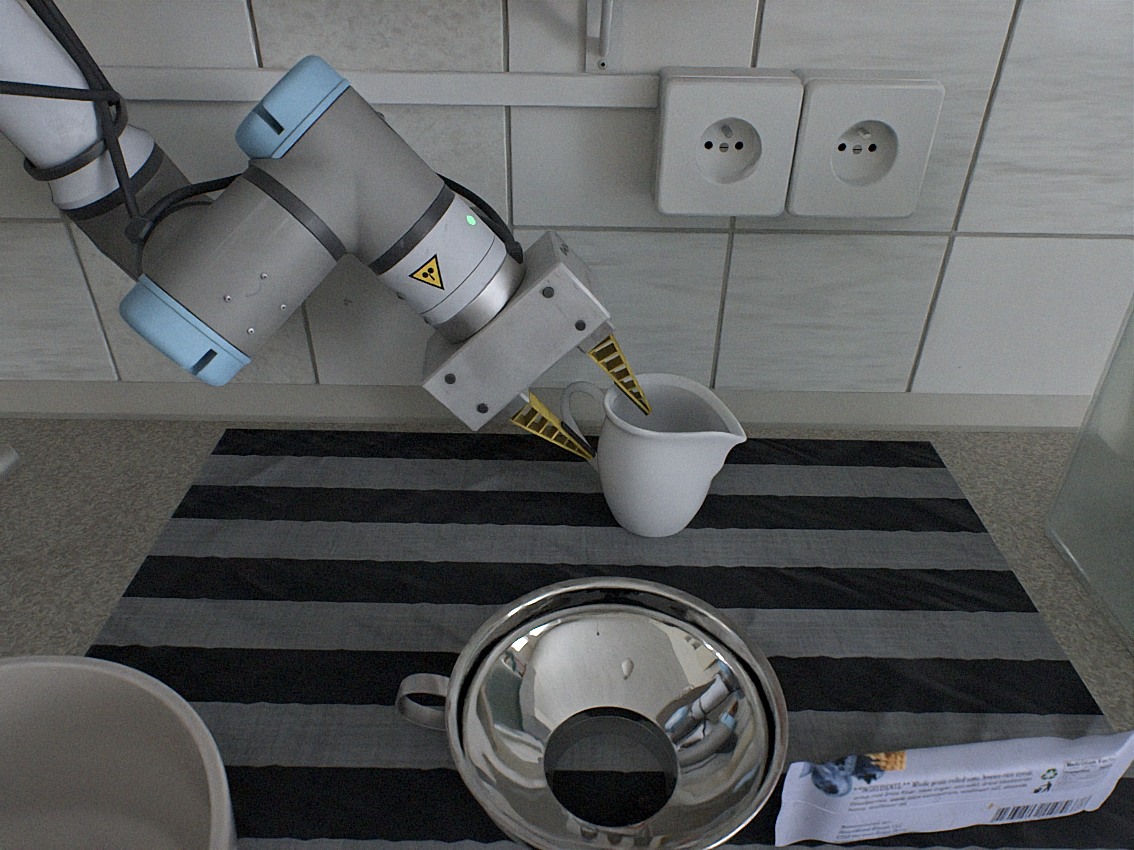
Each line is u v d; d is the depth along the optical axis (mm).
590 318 451
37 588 487
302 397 634
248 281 390
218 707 418
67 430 624
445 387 464
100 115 415
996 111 519
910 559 517
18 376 631
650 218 559
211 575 496
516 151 535
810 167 500
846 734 410
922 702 426
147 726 337
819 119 484
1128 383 639
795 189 507
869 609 481
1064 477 593
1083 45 498
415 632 461
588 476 584
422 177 423
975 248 570
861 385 632
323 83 395
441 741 403
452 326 451
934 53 501
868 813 339
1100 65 504
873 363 621
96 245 483
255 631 460
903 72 500
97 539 523
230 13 490
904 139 490
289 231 394
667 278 583
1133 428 662
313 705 420
